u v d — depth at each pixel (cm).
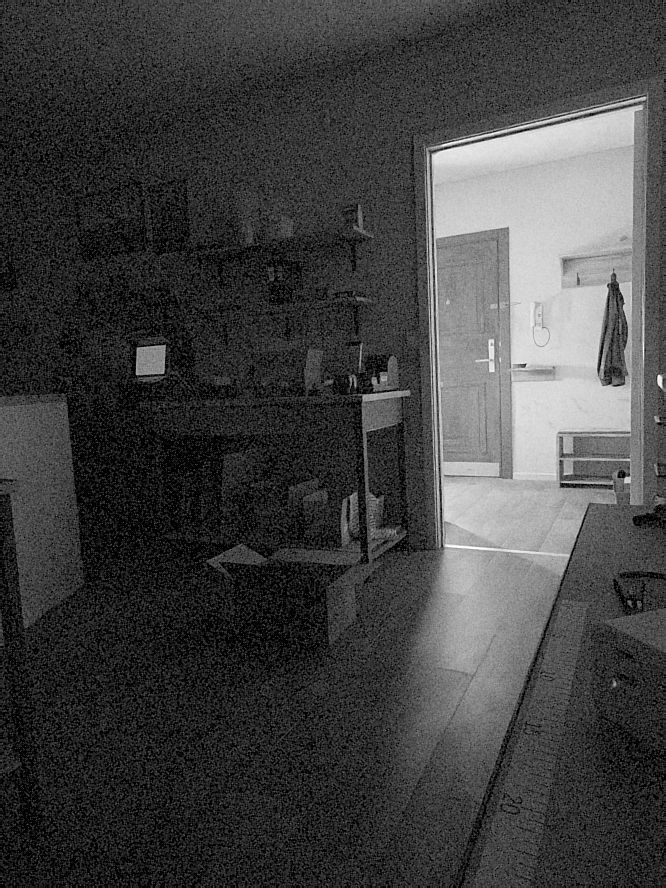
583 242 474.7
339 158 321.2
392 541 302.0
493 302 510.1
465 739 155.3
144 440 338.4
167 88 331.5
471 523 374.6
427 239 304.7
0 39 281.5
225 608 253.1
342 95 316.4
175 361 352.8
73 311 394.9
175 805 136.7
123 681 195.0
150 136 374.1
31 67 305.8
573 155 467.5
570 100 268.9
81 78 317.8
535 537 336.9
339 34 288.0
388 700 175.4
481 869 19.2
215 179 357.0
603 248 469.1
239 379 366.5
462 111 290.8
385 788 138.5
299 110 328.1
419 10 272.8
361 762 148.1
